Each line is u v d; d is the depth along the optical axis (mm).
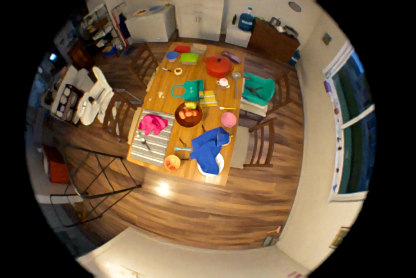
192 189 1755
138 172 1784
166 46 2278
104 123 1013
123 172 1774
